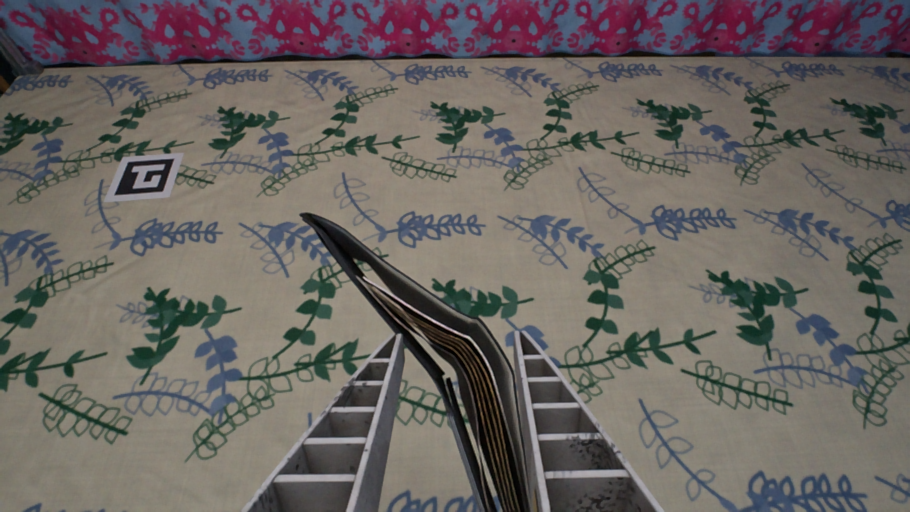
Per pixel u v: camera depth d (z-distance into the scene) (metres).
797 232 0.633
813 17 0.828
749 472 0.458
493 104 0.778
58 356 0.515
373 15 0.784
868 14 0.828
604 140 0.732
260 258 0.594
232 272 0.582
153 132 0.728
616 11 0.799
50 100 0.771
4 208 0.636
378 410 0.148
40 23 0.774
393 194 0.660
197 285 0.570
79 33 0.775
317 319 0.547
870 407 0.496
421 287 0.198
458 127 0.743
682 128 0.752
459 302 0.563
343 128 0.738
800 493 0.447
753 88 0.817
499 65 0.842
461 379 0.254
